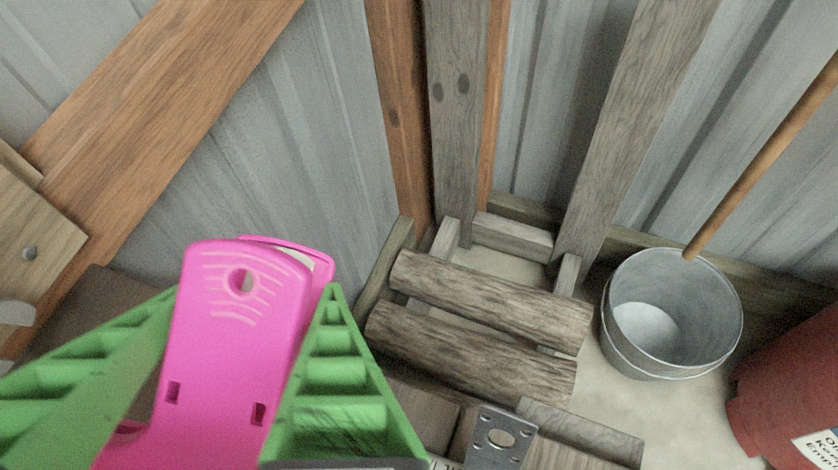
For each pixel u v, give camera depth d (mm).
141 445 134
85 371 111
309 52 657
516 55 922
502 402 1000
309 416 100
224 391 131
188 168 514
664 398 1150
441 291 1086
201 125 455
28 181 325
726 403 1137
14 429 98
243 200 619
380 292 1145
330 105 752
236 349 130
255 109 587
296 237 776
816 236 1030
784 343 981
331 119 768
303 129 711
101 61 391
